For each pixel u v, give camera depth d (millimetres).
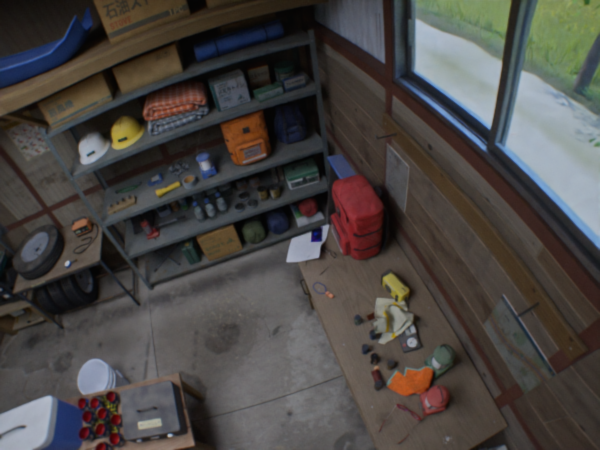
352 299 1814
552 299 853
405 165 1596
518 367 1087
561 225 773
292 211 3226
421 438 1272
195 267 2977
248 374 2377
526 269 940
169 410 1689
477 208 1133
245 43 1910
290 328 2598
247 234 2961
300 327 2594
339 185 1832
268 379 2337
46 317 2730
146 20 1509
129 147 2069
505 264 1034
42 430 1454
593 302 691
